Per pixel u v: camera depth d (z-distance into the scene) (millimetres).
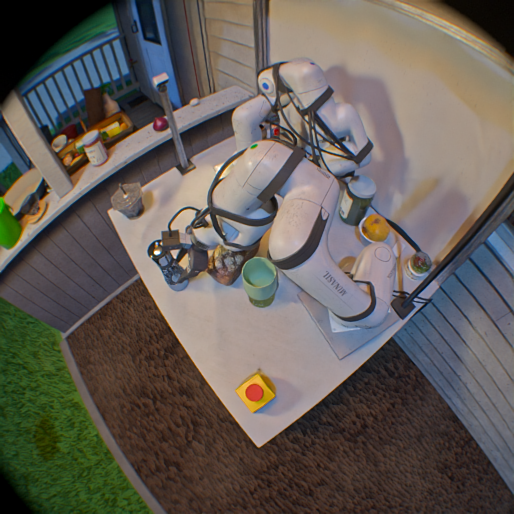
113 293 1683
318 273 408
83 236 1214
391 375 1505
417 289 686
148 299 1675
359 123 573
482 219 405
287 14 598
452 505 1162
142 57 1948
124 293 1689
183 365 1529
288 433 1397
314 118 554
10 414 1286
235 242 595
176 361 1537
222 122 1281
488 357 959
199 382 1496
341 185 974
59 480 1160
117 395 1448
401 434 1374
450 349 1178
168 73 1786
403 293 807
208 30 1050
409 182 743
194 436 1382
